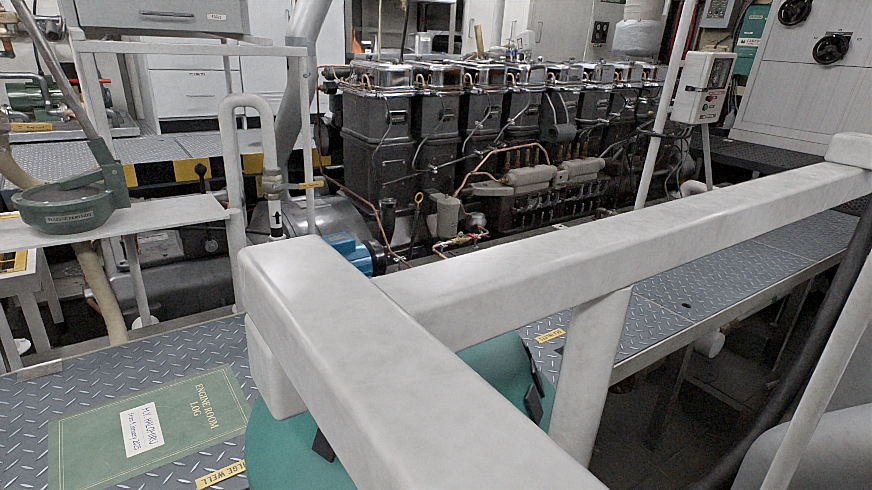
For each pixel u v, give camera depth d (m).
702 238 0.243
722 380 1.793
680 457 1.455
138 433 0.838
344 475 0.366
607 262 0.201
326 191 2.328
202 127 3.028
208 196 1.346
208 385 0.952
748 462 0.851
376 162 1.979
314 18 1.756
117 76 3.109
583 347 0.234
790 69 3.339
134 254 1.324
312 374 0.096
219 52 1.260
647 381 1.764
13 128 1.067
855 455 0.706
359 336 0.099
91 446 0.810
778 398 1.454
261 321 0.124
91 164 2.277
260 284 0.119
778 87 3.413
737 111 3.996
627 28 3.082
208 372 0.986
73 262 2.354
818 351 1.496
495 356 0.405
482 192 2.135
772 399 1.460
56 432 0.833
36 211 1.018
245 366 1.033
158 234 1.793
